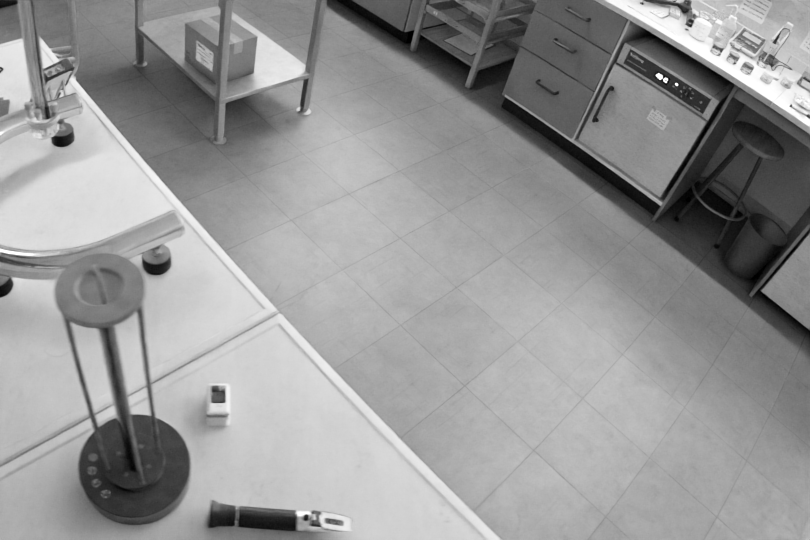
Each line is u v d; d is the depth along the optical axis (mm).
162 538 767
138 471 741
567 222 2936
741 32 2837
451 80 3719
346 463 908
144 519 761
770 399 2361
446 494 898
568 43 3050
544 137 3464
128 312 528
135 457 712
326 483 878
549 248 2769
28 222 1110
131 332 992
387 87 3500
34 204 1145
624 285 2693
